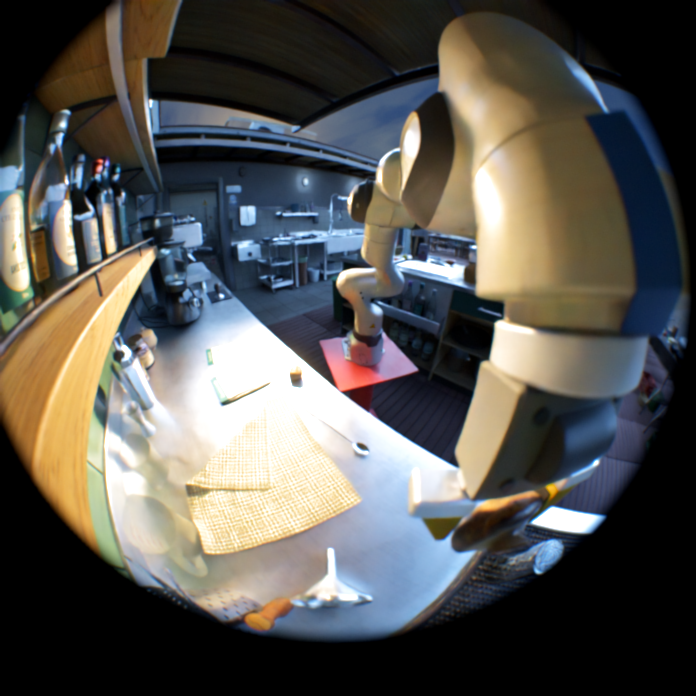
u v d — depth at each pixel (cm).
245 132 302.0
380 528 17.4
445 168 8.8
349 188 506.1
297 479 26.9
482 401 5.7
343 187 492.2
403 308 157.2
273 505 21.2
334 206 489.1
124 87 12.4
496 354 5.7
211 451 29.6
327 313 294.7
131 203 89.3
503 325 5.6
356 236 463.3
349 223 535.5
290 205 411.3
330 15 46.5
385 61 80.1
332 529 17.7
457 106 6.4
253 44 65.4
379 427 38.8
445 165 8.7
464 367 156.1
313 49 76.3
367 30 56.8
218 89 107.8
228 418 38.9
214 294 113.1
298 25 54.5
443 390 148.0
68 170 16.9
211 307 97.1
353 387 69.3
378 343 80.9
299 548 13.9
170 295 73.4
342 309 231.0
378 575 8.6
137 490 14.2
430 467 27.5
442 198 10.7
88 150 23.7
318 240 395.4
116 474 13.4
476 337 143.6
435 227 13.8
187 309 77.7
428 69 73.9
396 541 14.5
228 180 313.7
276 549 13.2
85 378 5.8
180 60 59.3
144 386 34.4
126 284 19.9
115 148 32.1
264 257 402.3
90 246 20.0
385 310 167.4
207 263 592.8
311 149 299.7
